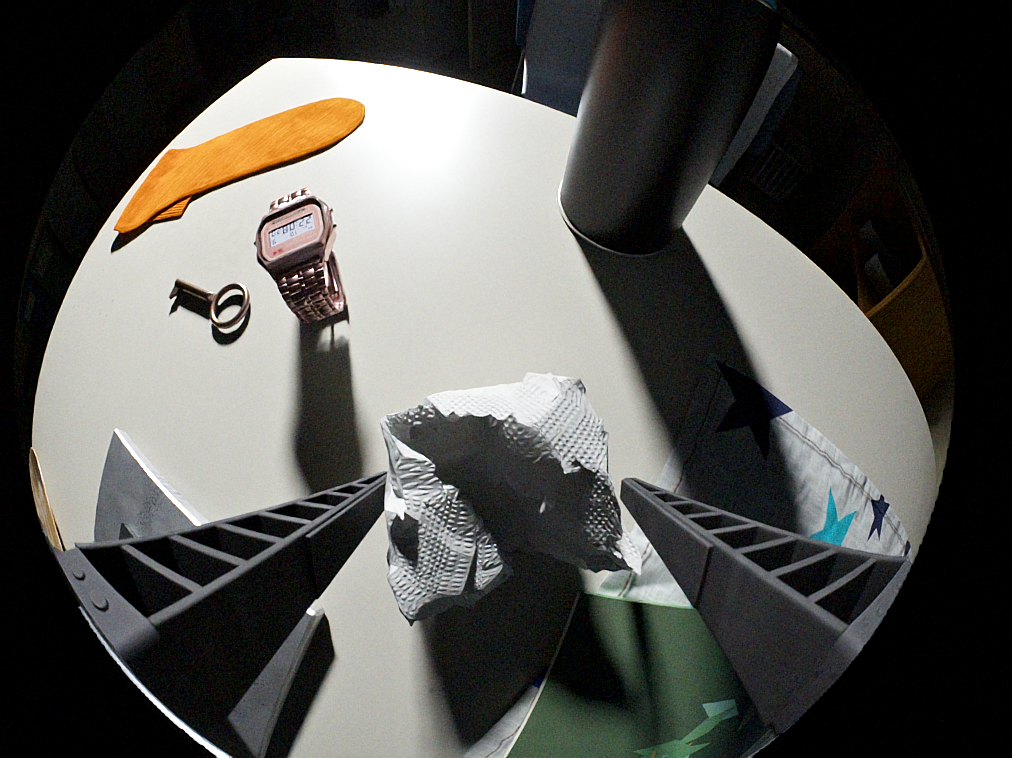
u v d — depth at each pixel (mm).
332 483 145
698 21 61
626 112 110
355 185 196
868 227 486
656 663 114
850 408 155
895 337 389
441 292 173
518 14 369
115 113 742
